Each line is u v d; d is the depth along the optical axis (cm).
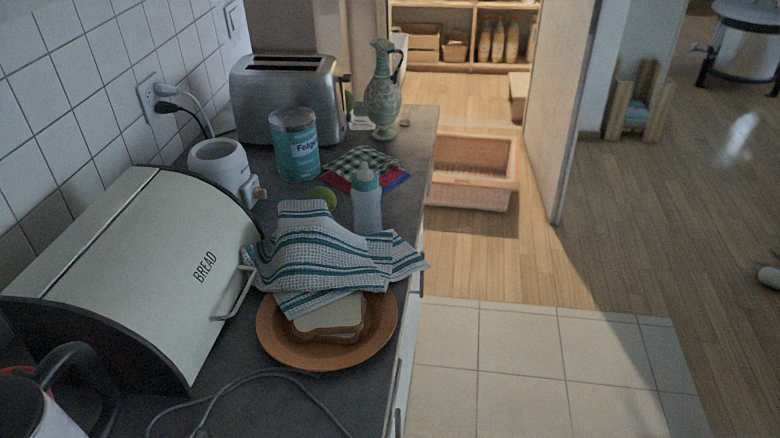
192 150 109.3
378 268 97.4
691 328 205.1
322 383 79.6
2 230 83.9
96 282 73.8
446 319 210.3
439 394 183.5
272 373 80.6
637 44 324.3
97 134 103.4
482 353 197.0
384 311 88.4
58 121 93.5
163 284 78.5
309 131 117.5
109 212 84.9
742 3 354.1
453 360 194.7
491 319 210.0
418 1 378.9
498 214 264.1
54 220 94.2
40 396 53.2
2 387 53.6
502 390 184.4
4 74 82.3
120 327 70.5
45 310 69.9
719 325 206.1
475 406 179.7
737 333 203.0
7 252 85.1
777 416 175.7
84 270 75.0
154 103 119.7
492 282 226.3
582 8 209.5
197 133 141.1
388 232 105.0
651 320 208.5
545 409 178.4
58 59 92.5
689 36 459.5
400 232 107.8
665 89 297.6
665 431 171.8
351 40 305.4
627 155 306.6
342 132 135.3
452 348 199.0
